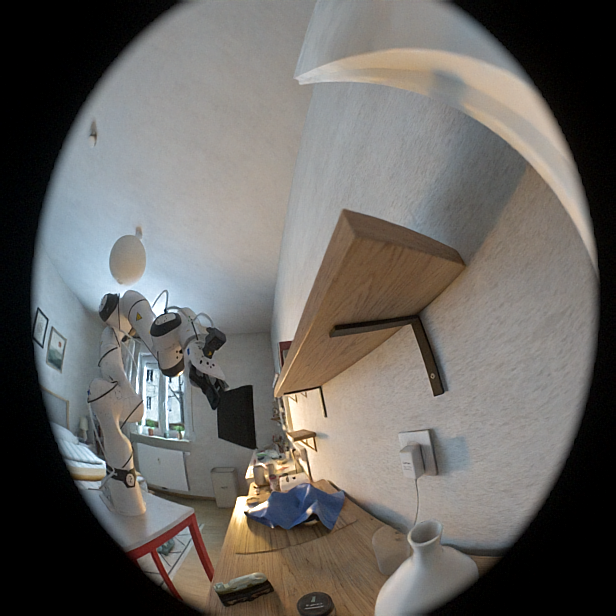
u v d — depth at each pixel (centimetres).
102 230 68.7
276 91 66.1
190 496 131.9
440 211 20.0
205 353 36.4
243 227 140.7
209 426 204.5
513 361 10.1
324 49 13.1
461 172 15.1
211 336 36.8
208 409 216.7
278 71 55.9
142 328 39.6
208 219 122.3
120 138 35.2
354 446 43.9
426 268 14.6
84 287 85.1
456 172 15.9
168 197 91.8
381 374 34.8
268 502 38.7
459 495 11.9
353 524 27.0
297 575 11.9
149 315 43.1
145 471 109.1
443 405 19.6
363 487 37.2
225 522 100.1
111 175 47.3
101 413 15.9
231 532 24.1
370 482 34.5
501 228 11.3
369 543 18.3
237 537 22.5
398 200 28.1
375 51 5.8
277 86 63.6
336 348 27.8
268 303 244.6
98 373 122.0
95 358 120.6
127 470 16.2
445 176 17.8
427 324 23.9
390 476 28.0
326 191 59.6
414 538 6.5
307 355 27.1
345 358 36.1
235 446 204.5
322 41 13.3
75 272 62.3
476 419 13.7
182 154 74.3
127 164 52.6
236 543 19.8
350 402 47.2
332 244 12.8
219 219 126.4
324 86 54.0
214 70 42.3
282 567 14.0
